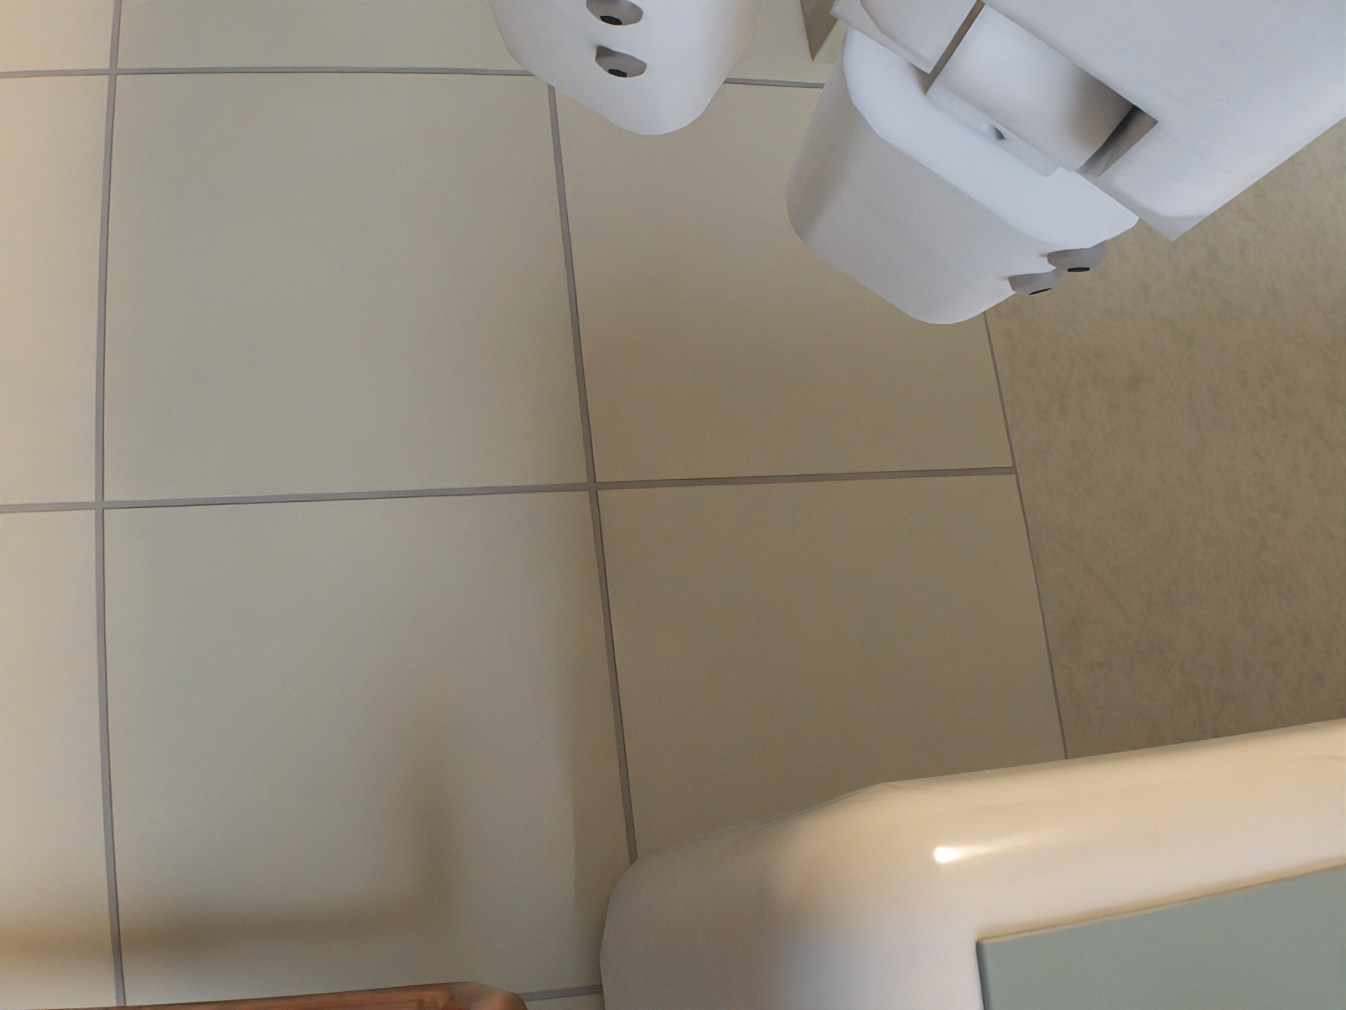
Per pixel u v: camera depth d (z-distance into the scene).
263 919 0.377
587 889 0.403
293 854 0.385
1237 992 0.236
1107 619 0.480
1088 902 0.236
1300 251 0.558
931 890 0.234
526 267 0.458
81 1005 0.357
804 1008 0.234
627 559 0.437
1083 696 0.469
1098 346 0.514
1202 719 0.478
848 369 0.477
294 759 0.393
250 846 0.383
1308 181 0.572
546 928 0.396
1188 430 0.514
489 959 0.390
